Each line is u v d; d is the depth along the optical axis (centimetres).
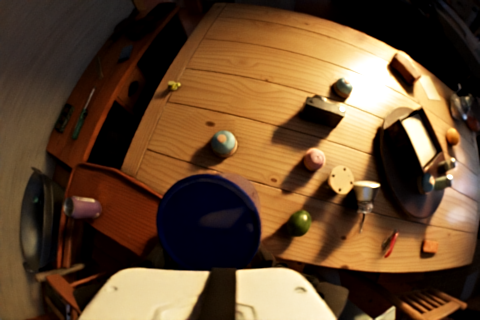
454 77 56.7
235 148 51.3
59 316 45.2
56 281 34.2
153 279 6.7
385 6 101.5
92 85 75.9
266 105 55.2
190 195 12.7
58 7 42.8
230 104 56.4
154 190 47.6
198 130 54.9
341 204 45.1
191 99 58.3
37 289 52.7
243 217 12.1
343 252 41.2
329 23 65.9
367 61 58.1
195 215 12.6
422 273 53.1
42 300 53.4
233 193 12.3
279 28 65.7
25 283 43.6
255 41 63.9
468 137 42.4
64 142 67.9
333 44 61.4
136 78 85.0
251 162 50.7
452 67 54.4
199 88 59.3
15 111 44.2
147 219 45.9
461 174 39.1
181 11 194.2
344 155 48.7
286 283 6.8
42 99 60.1
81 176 51.6
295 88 56.4
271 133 52.5
